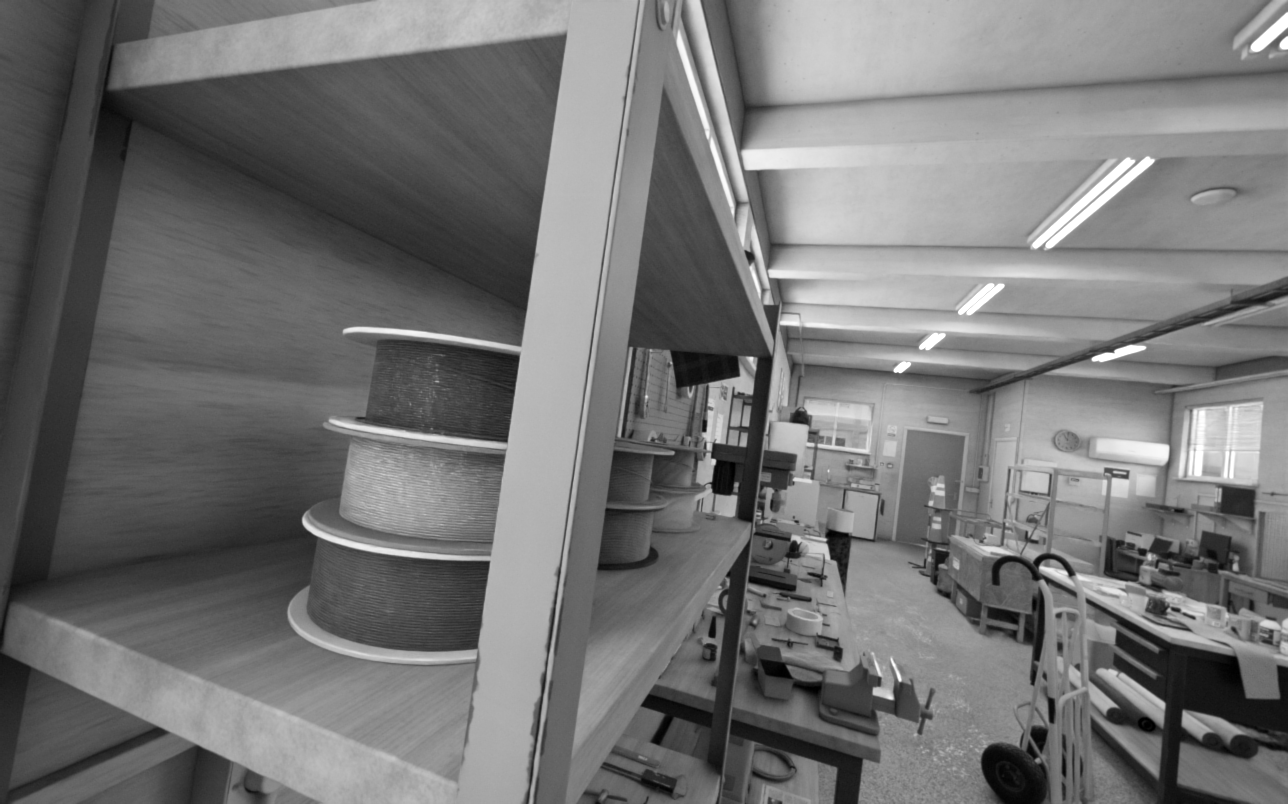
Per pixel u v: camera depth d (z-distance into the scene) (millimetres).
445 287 745
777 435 6649
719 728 1039
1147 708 3150
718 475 2449
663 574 579
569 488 212
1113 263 3726
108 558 415
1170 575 3533
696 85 2112
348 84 298
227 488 494
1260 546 4872
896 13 2004
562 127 227
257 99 327
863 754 1135
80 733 410
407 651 321
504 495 220
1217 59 2020
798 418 7560
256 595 382
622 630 407
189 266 445
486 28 249
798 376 10721
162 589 371
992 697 3591
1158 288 3746
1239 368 6247
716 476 2459
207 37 313
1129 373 6883
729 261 512
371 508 341
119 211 397
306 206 537
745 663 1471
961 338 6878
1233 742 2840
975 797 2469
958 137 2372
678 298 681
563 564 210
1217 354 6047
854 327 6085
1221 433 6480
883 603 5559
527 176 385
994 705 3472
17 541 325
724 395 3126
